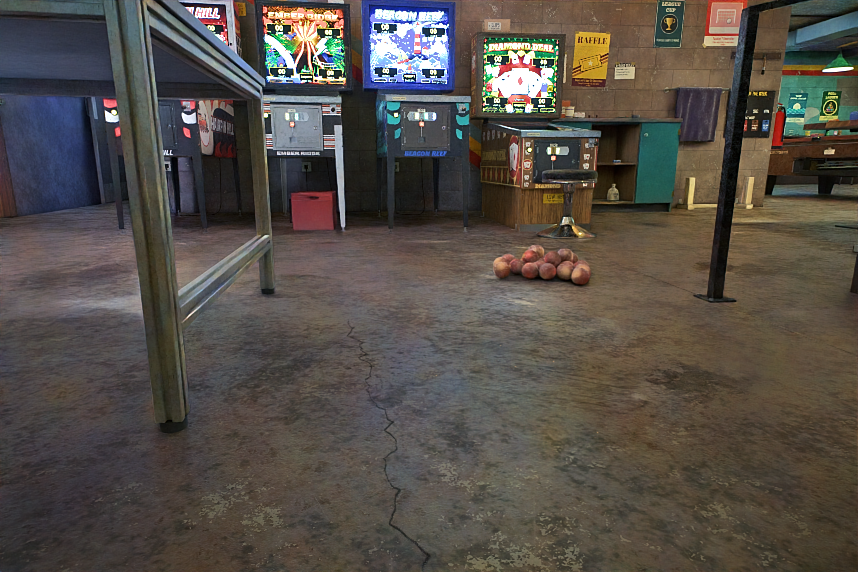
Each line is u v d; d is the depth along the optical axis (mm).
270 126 3755
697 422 1043
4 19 1068
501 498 805
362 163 5508
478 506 786
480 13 5340
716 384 1222
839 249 3121
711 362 1357
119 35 855
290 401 1132
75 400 1142
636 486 837
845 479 861
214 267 1385
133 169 898
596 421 1045
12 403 1130
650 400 1139
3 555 697
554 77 4798
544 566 671
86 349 1452
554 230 3655
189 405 1041
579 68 5570
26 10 833
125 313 1798
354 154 5479
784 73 11713
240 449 943
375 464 895
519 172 3894
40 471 882
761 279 2324
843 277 2363
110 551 700
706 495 816
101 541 719
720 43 5694
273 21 4576
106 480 855
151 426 1028
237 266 1472
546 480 851
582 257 2869
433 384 1218
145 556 691
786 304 1914
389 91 4675
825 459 918
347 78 4757
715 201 6064
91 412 1087
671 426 1027
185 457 919
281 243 3371
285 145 3785
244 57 5167
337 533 730
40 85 1830
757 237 3629
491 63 4707
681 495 815
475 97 4762
